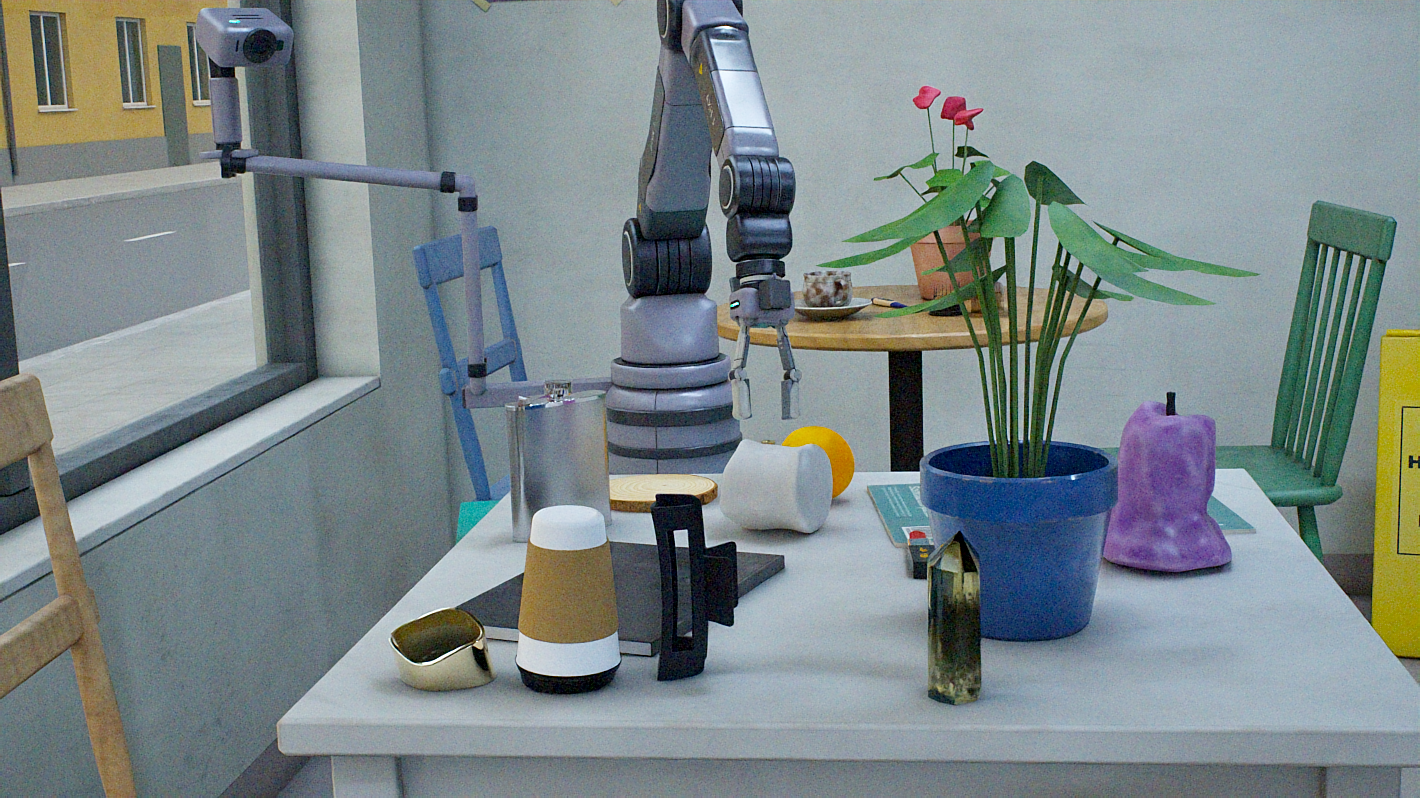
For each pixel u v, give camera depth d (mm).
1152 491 1316
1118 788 1060
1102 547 1183
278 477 2956
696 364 2099
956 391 3830
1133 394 3785
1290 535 1415
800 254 3822
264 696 2880
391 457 3574
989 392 3822
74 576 1636
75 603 1630
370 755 1080
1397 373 3420
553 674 1099
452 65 3845
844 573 1354
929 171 3759
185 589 2583
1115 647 1157
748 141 1681
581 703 1089
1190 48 3653
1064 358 1189
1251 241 3703
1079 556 1162
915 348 2674
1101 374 3786
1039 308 2909
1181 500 1317
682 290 2119
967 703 1064
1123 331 3766
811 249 3817
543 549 1095
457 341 3947
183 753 2568
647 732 1053
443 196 3896
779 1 3738
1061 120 3709
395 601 3586
